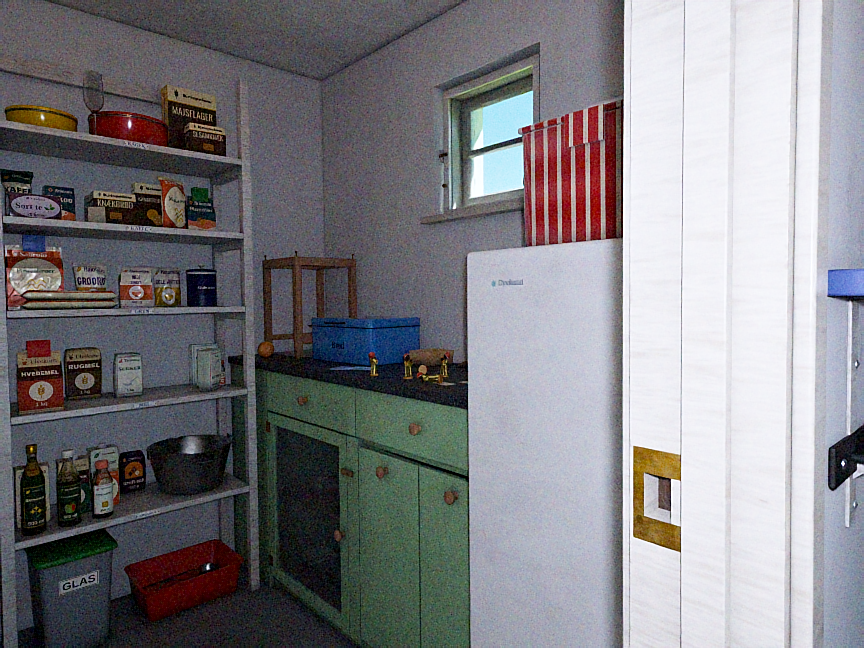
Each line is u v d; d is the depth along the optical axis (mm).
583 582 976
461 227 2070
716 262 357
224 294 2441
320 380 1887
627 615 433
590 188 1027
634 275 409
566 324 983
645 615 413
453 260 2107
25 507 1753
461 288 2081
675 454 391
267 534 2246
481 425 1142
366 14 2103
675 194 386
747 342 355
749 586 360
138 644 1892
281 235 2615
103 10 2063
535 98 1840
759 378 351
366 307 2528
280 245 2613
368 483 1721
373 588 1720
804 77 336
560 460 1002
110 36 2132
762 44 344
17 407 1858
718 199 355
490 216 1964
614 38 1598
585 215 1037
